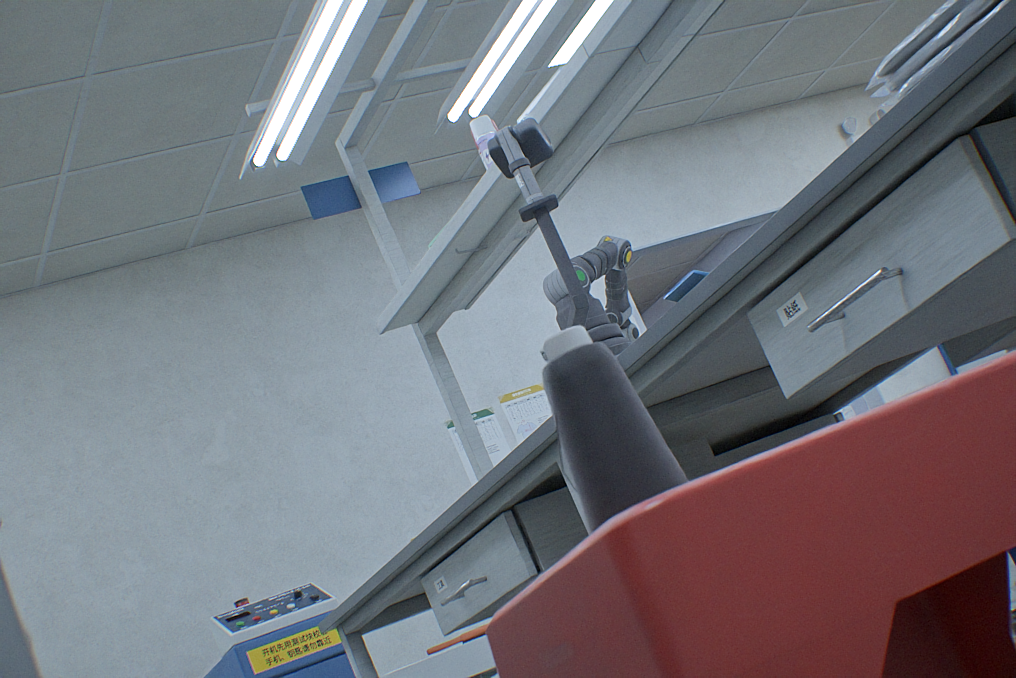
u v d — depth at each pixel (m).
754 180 7.256
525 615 0.756
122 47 4.507
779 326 2.082
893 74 1.824
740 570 0.619
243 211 6.018
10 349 5.740
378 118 5.736
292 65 3.597
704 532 0.622
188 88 4.913
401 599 3.843
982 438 0.664
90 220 5.512
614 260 3.029
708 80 6.777
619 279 3.087
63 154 4.966
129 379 5.861
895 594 0.628
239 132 5.355
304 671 4.775
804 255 1.987
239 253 6.213
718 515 0.626
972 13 1.680
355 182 4.311
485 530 3.000
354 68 5.273
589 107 3.242
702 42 6.335
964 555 0.641
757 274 2.077
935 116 1.730
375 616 3.836
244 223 6.134
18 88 4.469
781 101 7.446
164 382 5.905
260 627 4.779
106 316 5.921
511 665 0.798
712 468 3.108
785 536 0.628
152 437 5.809
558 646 0.721
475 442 4.126
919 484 0.650
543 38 4.042
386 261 4.268
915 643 0.907
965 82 1.672
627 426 0.809
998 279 1.922
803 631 0.614
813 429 3.596
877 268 1.890
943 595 0.903
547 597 0.718
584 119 3.269
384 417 6.167
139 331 5.946
